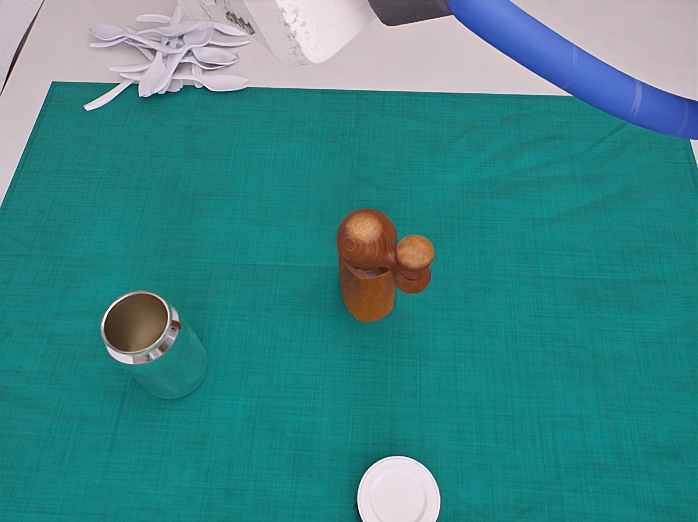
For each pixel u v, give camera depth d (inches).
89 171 28.40
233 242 26.34
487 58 31.56
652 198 27.02
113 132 29.54
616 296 24.71
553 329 24.06
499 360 23.48
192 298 25.05
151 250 26.22
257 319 24.53
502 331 24.07
